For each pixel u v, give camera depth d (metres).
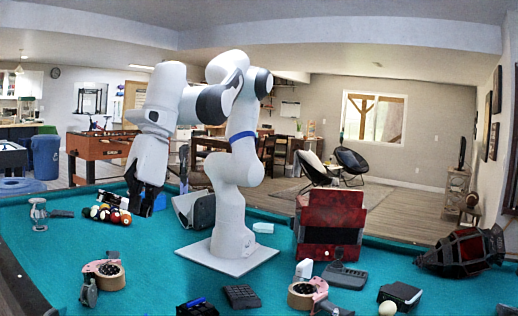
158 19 3.669
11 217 1.306
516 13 1.737
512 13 1.759
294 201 5.146
